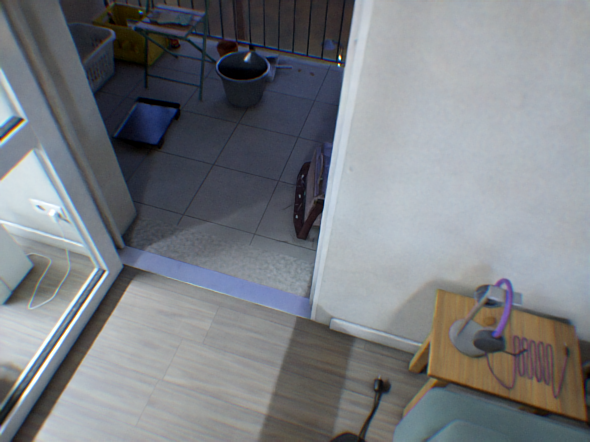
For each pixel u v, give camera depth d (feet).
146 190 7.885
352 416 5.608
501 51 2.794
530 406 4.056
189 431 5.420
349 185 4.102
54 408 5.522
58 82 4.997
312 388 5.809
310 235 7.399
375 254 4.778
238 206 7.736
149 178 8.072
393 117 3.403
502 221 3.875
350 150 3.780
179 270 6.846
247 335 6.238
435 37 2.851
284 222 7.552
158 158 8.410
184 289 6.659
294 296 6.642
